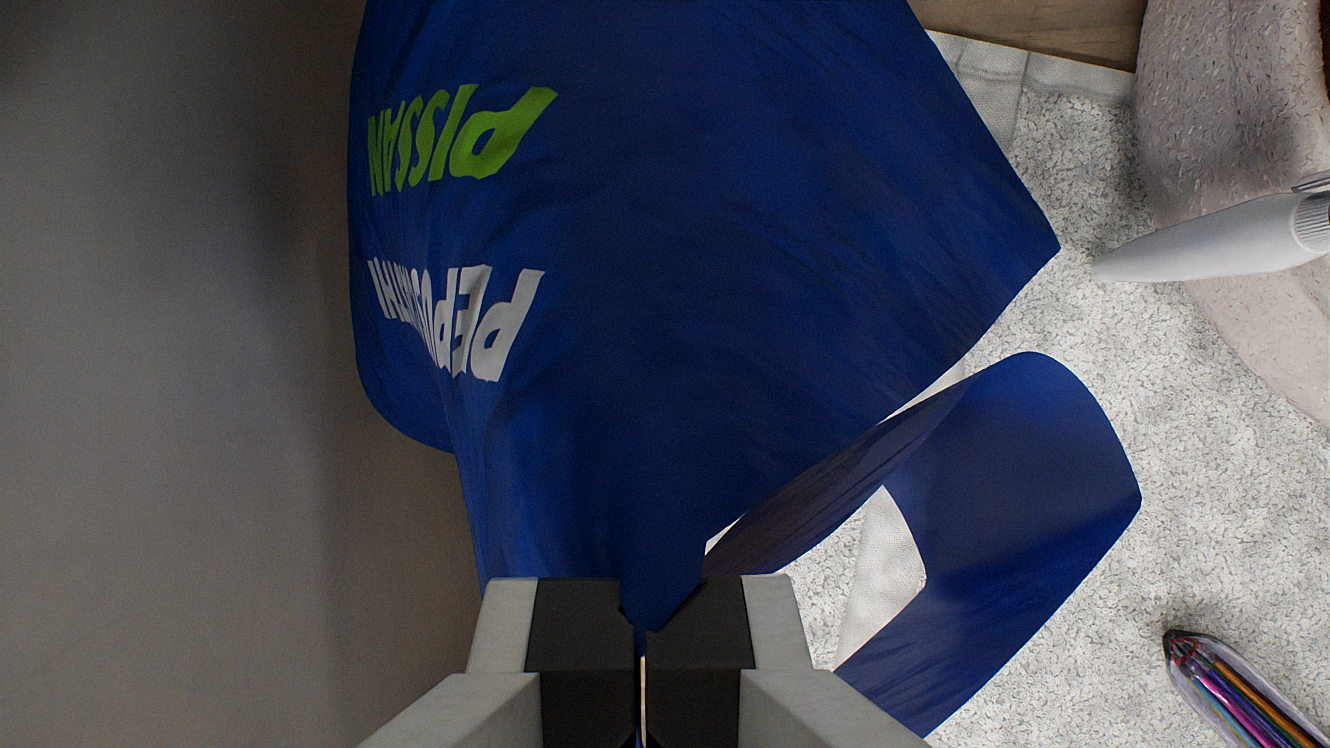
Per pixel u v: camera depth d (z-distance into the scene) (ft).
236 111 1.086
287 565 1.145
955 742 0.985
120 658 0.789
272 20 1.206
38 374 0.709
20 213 0.698
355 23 1.553
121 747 0.778
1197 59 0.845
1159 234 0.826
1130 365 0.979
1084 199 0.978
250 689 1.024
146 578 0.839
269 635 1.082
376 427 1.520
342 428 1.365
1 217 0.677
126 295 0.838
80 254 0.772
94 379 0.782
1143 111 0.925
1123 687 0.983
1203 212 0.866
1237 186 0.821
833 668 0.985
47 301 0.725
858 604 0.985
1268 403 0.979
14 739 0.650
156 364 0.881
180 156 0.950
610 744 0.306
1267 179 0.777
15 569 0.667
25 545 0.680
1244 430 0.979
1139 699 0.983
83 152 0.784
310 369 1.259
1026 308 0.980
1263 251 0.674
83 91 0.787
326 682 1.242
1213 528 0.981
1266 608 0.981
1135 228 0.978
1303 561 0.980
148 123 0.891
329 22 1.425
